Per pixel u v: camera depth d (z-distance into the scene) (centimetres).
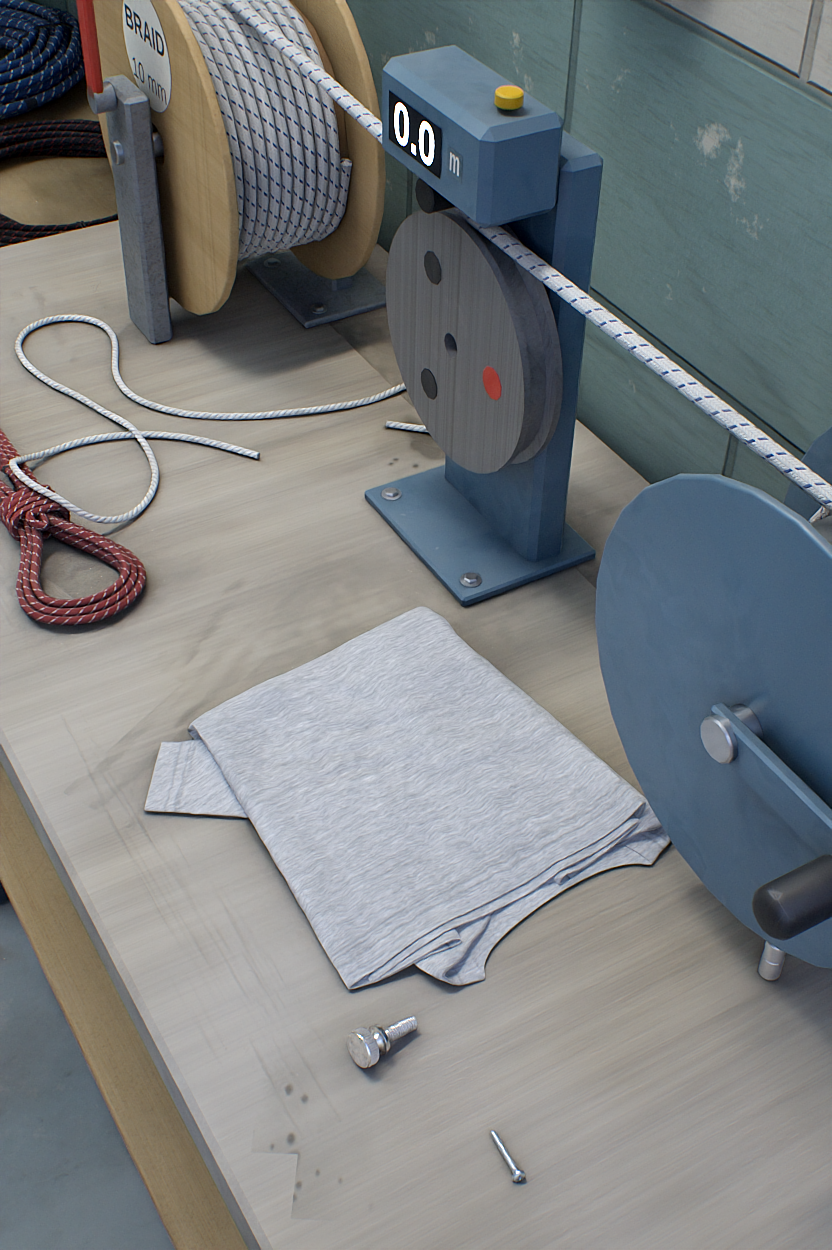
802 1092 76.4
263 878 85.6
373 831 86.9
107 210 165.8
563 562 105.9
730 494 68.0
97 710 95.1
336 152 116.0
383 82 90.1
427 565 105.9
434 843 86.7
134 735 93.6
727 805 76.7
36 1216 153.6
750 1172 73.1
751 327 100.2
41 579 104.4
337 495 112.2
